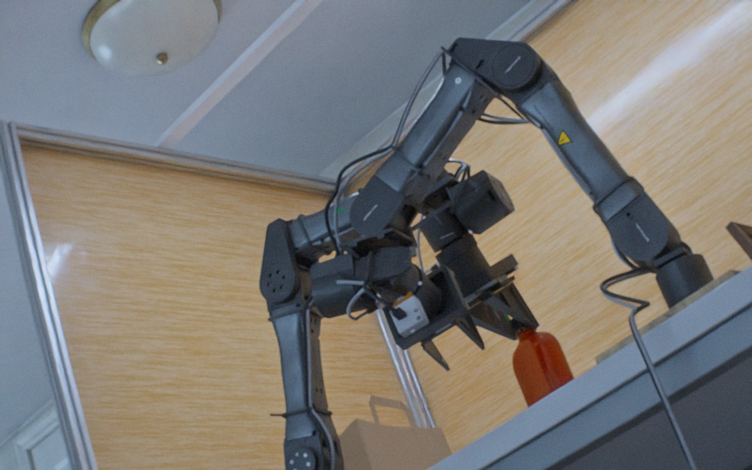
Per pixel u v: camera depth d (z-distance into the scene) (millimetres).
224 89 2413
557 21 2519
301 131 3195
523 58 1494
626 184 1409
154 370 2224
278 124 3129
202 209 2548
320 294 1563
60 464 4099
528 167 2538
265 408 2366
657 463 1760
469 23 3007
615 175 1421
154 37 2506
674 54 2322
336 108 3153
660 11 2351
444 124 1545
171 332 2304
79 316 2169
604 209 1414
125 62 2552
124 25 2475
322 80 3020
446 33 3014
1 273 3309
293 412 1757
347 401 2537
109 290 2252
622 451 1602
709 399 1517
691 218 2268
